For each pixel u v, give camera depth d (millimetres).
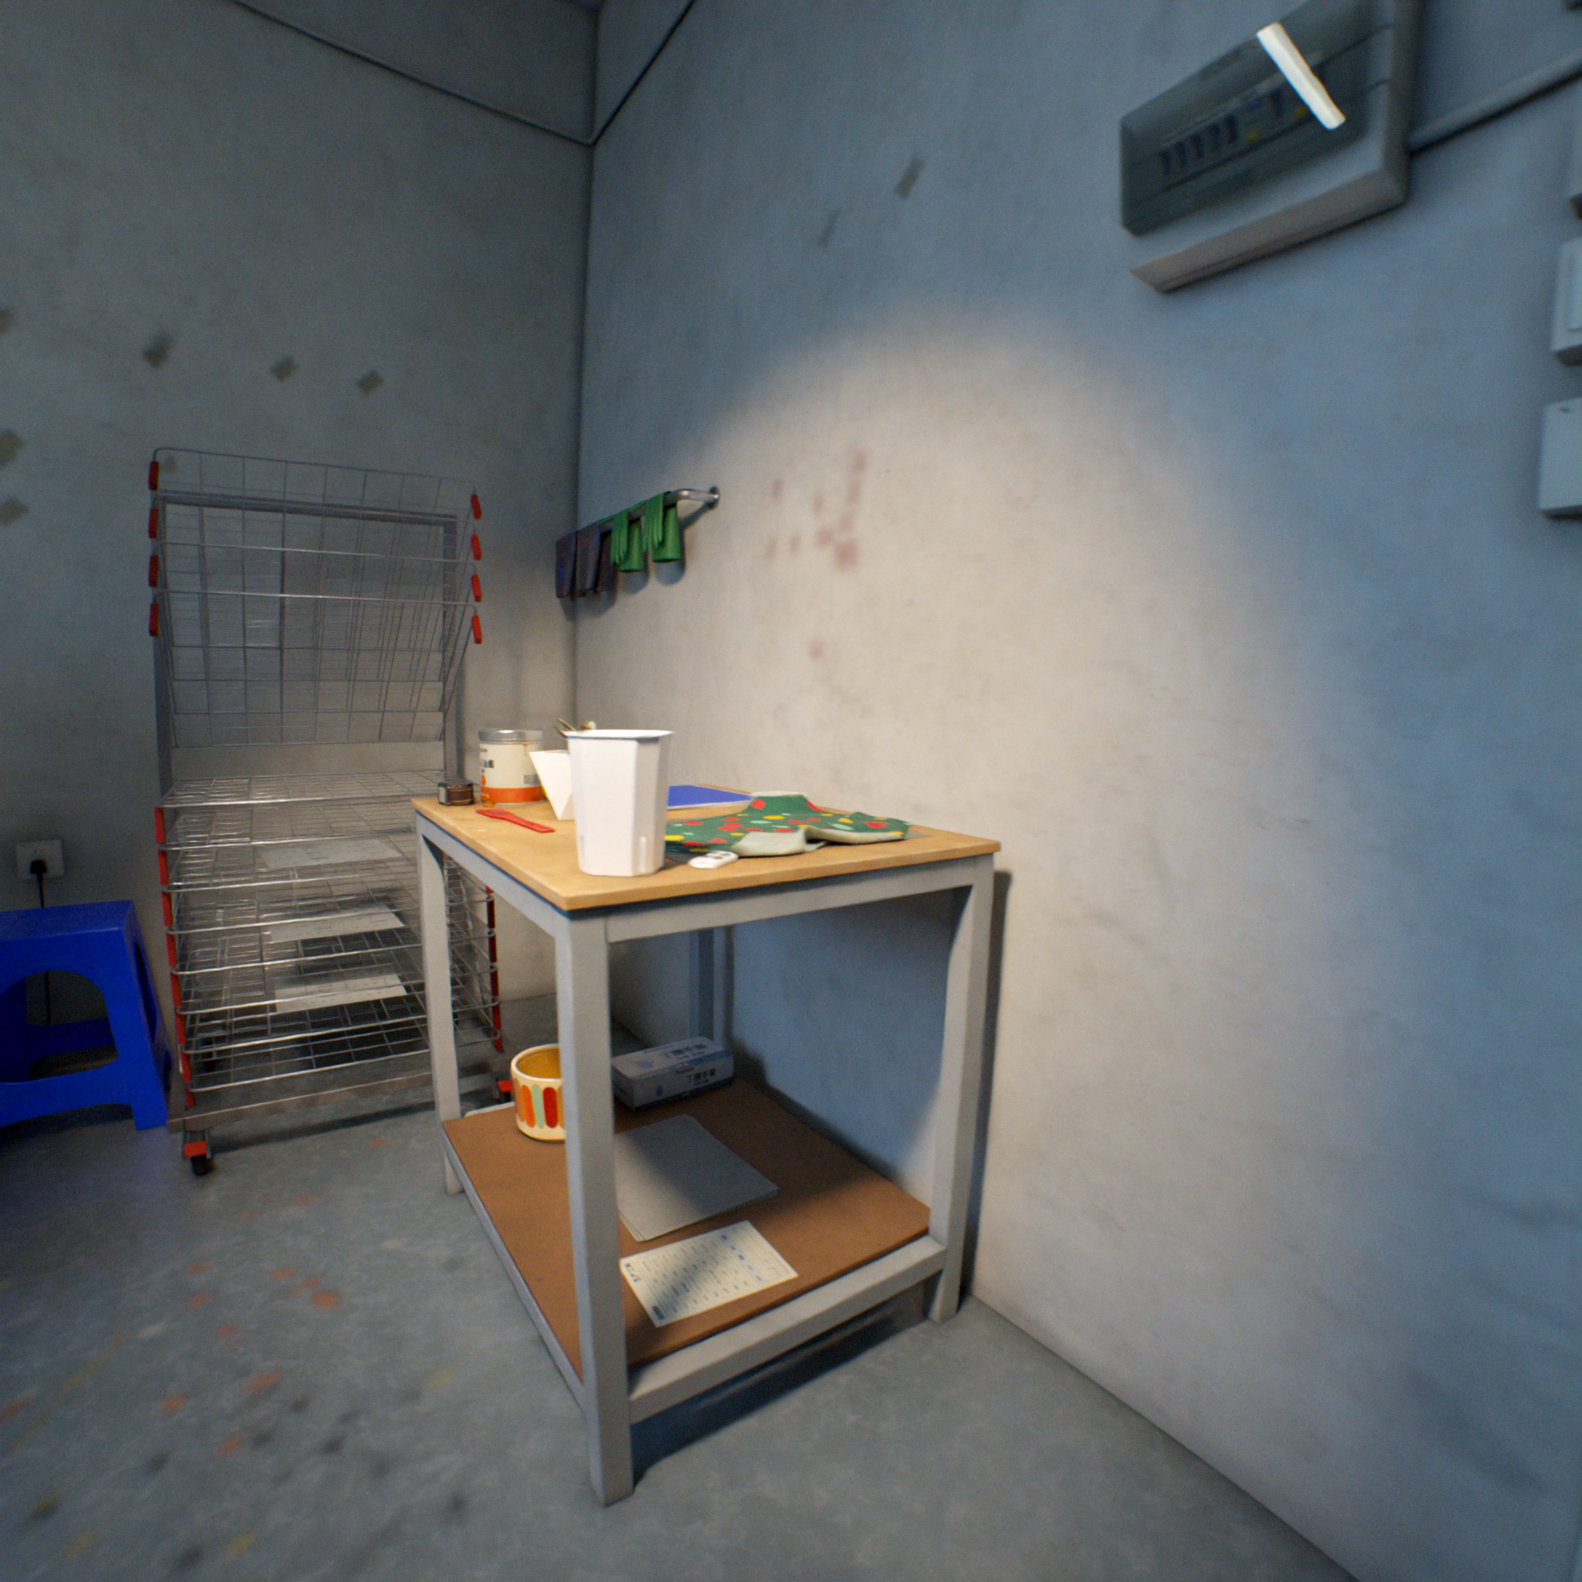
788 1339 973
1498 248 620
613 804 808
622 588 2159
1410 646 708
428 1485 847
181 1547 763
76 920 1556
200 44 1695
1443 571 679
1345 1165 770
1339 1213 773
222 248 1774
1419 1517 709
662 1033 2099
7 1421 890
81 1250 1182
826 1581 761
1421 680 702
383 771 2035
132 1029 1542
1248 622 842
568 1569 764
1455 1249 684
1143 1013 973
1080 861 1044
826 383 1412
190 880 1907
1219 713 877
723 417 1703
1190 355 864
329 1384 977
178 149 1697
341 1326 1081
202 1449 869
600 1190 794
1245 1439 854
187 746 1754
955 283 1147
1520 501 624
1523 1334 642
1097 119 925
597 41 2230
